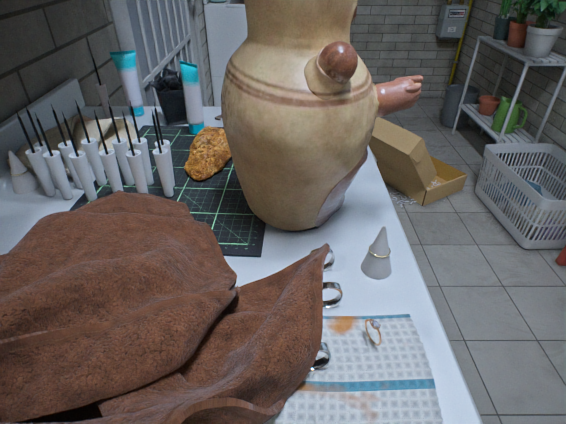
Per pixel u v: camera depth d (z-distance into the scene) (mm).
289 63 297
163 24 1251
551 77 2015
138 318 247
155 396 228
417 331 295
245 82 309
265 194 361
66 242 329
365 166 513
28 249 317
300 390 257
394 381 261
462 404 251
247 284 321
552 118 2007
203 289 307
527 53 1897
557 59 1849
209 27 1830
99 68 778
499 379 1183
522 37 2006
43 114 571
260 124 304
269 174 337
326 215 393
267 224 408
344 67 277
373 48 3049
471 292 1475
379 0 2852
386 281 341
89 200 434
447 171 2127
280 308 260
